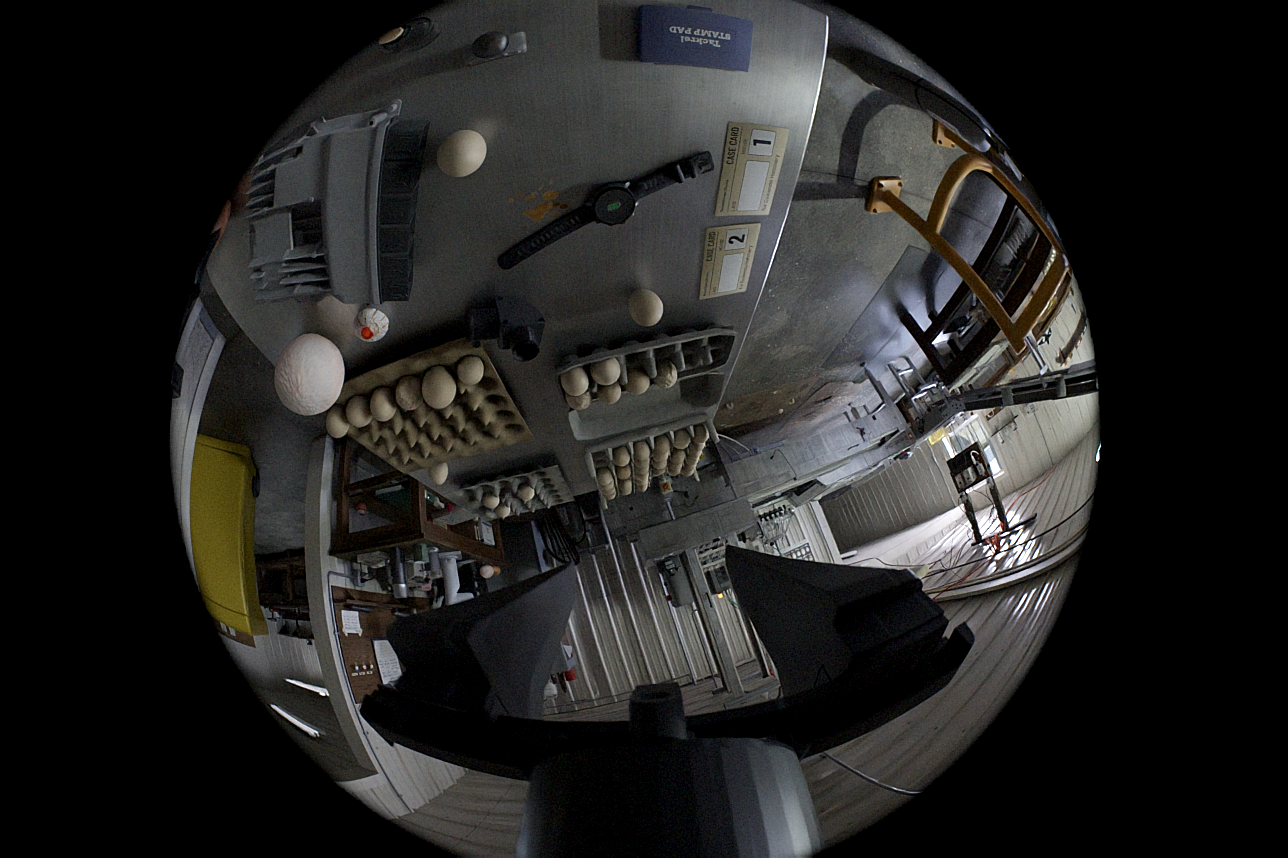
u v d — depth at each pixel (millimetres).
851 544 7326
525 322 370
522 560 3305
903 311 2313
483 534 2377
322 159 128
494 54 101
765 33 147
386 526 1448
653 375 535
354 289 250
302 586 3219
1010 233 998
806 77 194
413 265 297
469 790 1118
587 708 2891
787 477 2441
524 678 82
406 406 400
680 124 248
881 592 60
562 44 150
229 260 133
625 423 670
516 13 104
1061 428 1734
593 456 829
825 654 63
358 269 235
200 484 769
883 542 4988
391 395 404
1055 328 1559
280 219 149
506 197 274
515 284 372
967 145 620
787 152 289
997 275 1279
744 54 168
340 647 1084
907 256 1685
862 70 552
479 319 353
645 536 2093
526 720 62
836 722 51
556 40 145
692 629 3356
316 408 291
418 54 104
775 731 52
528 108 201
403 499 1672
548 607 106
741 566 117
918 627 50
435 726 57
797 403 3372
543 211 301
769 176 318
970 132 318
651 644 3287
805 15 105
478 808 879
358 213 190
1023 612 737
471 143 179
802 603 76
